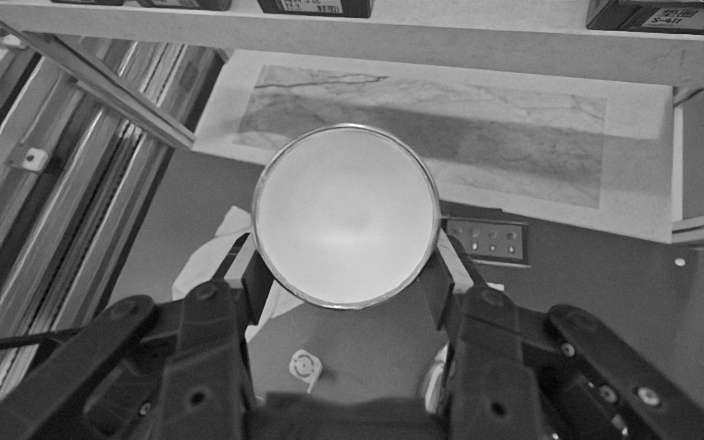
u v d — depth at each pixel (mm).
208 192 629
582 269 459
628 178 482
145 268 607
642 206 467
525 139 531
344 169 121
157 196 652
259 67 701
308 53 254
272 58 701
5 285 949
